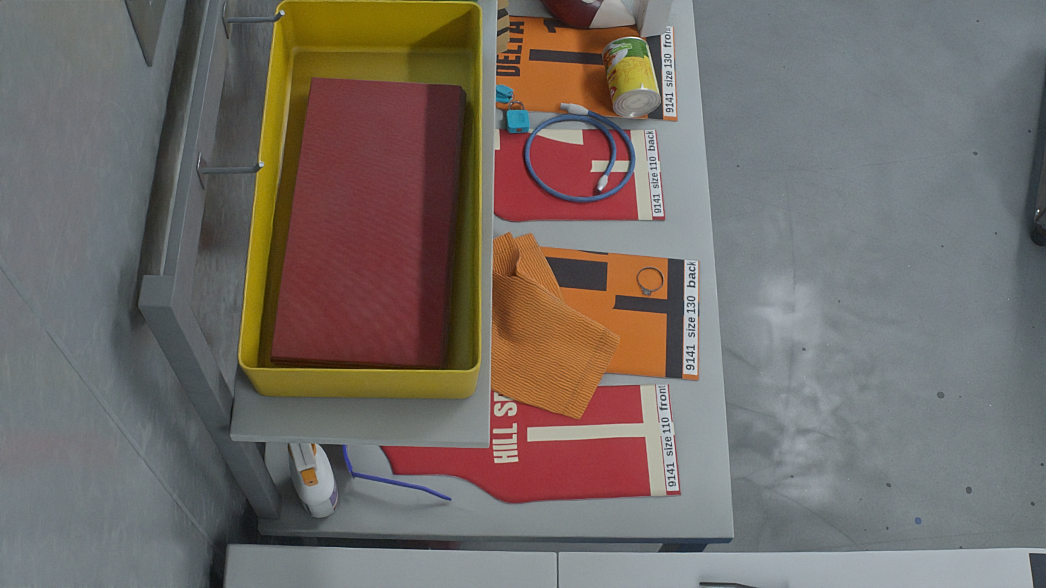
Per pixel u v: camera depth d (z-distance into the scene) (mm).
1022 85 2997
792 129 2884
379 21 1362
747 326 2634
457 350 1233
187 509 1230
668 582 1346
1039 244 2765
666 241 1744
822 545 2415
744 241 2733
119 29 944
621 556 1357
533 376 1623
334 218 1270
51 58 788
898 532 2435
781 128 2883
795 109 2912
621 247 1735
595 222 1752
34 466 776
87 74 868
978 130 2920
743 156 2839
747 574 1354
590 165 1793
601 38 1905
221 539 1406
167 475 1144
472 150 1343
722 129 2871
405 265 1249
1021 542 2435
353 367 1202
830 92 2943
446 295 1238
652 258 1728
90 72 875
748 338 2621
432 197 1288
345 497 1544
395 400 1208
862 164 2850
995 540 2435
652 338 1669
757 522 2431
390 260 1251
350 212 1274
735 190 2794
